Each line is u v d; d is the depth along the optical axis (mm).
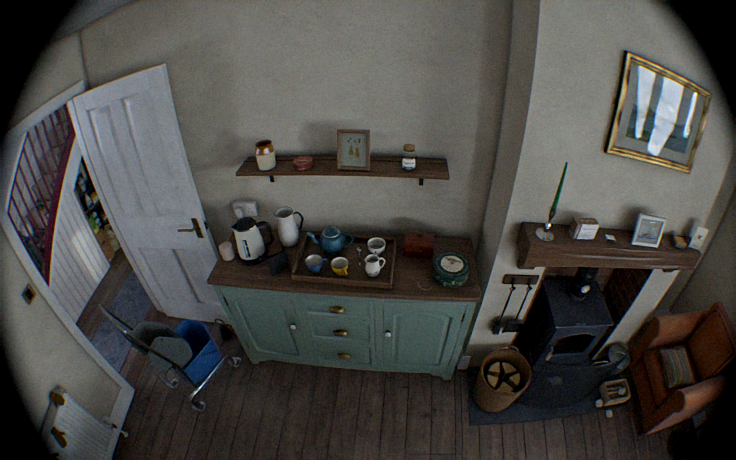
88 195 3379
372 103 1546
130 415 1885
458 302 1694
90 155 1597
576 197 1357
